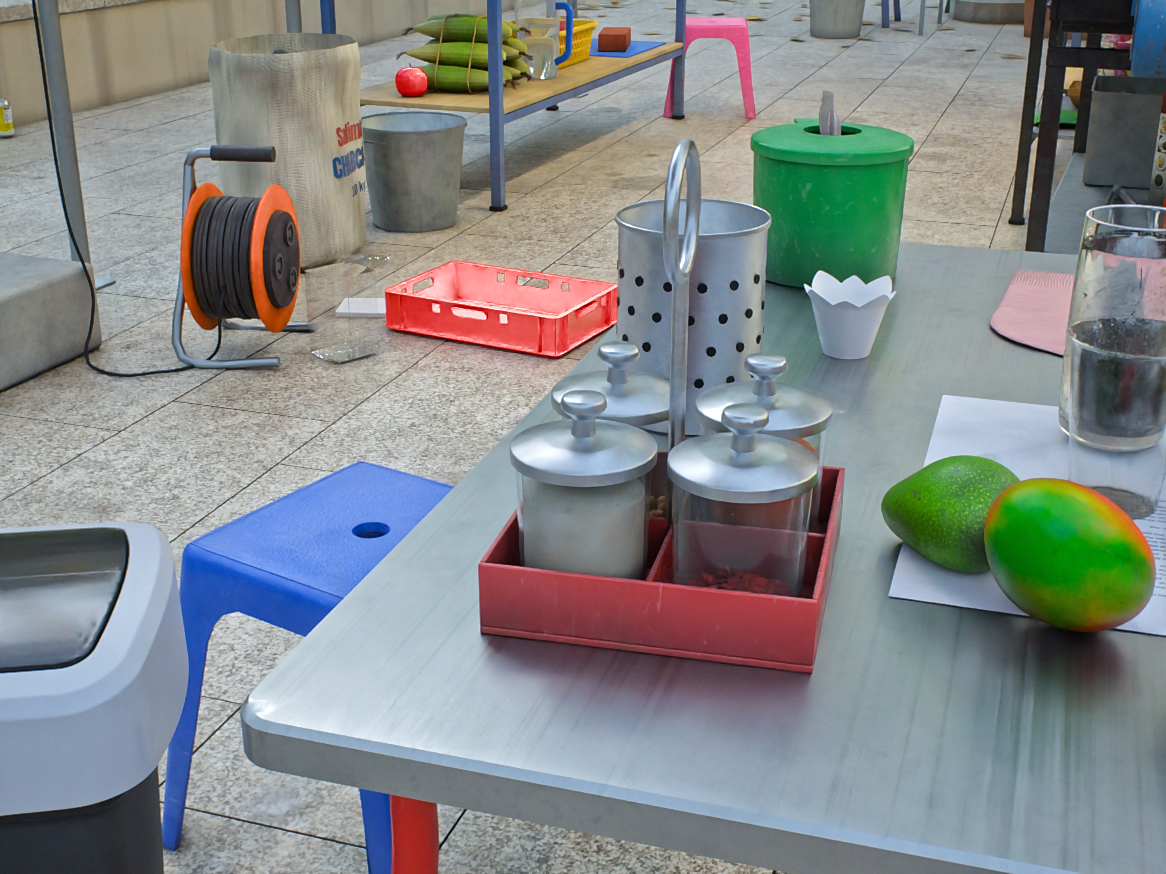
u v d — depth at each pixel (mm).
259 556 1251
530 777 586
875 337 1056
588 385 744
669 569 717
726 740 606
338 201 3162
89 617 781
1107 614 654
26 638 764
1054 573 640
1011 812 561
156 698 783
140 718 764
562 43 4386
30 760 737
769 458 656
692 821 568
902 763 591
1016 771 586
